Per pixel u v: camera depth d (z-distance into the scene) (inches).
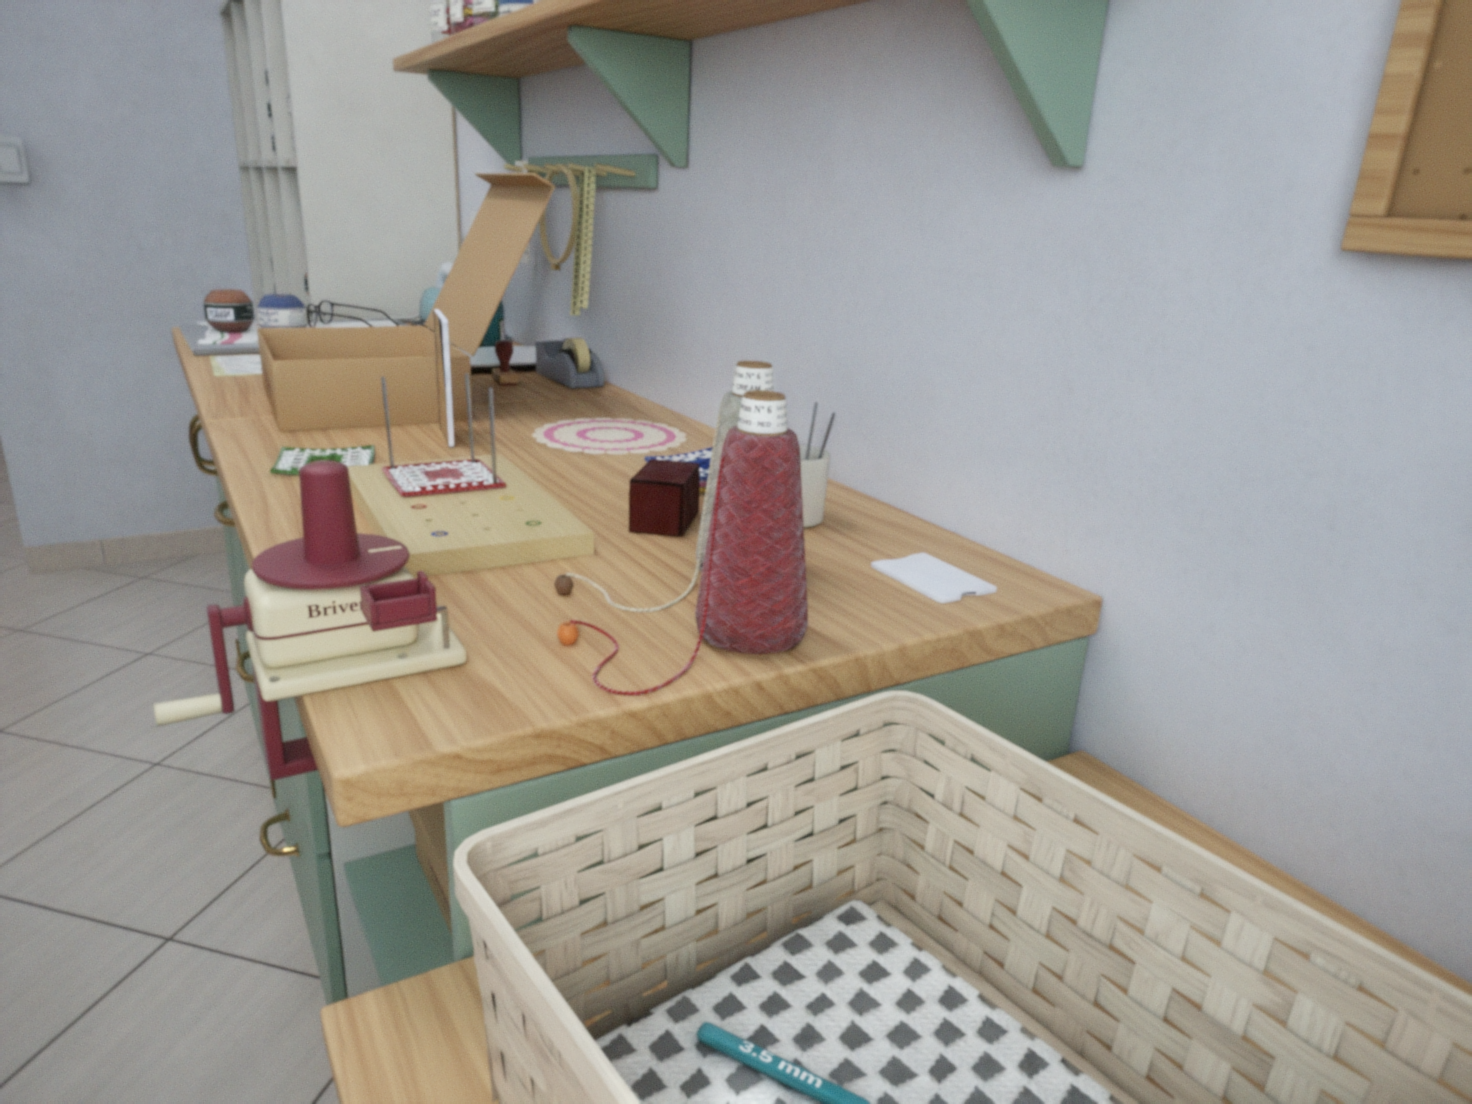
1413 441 23.44
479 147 79.90
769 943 23.36
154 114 111.99
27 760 82.33
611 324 62.29
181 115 113.28
